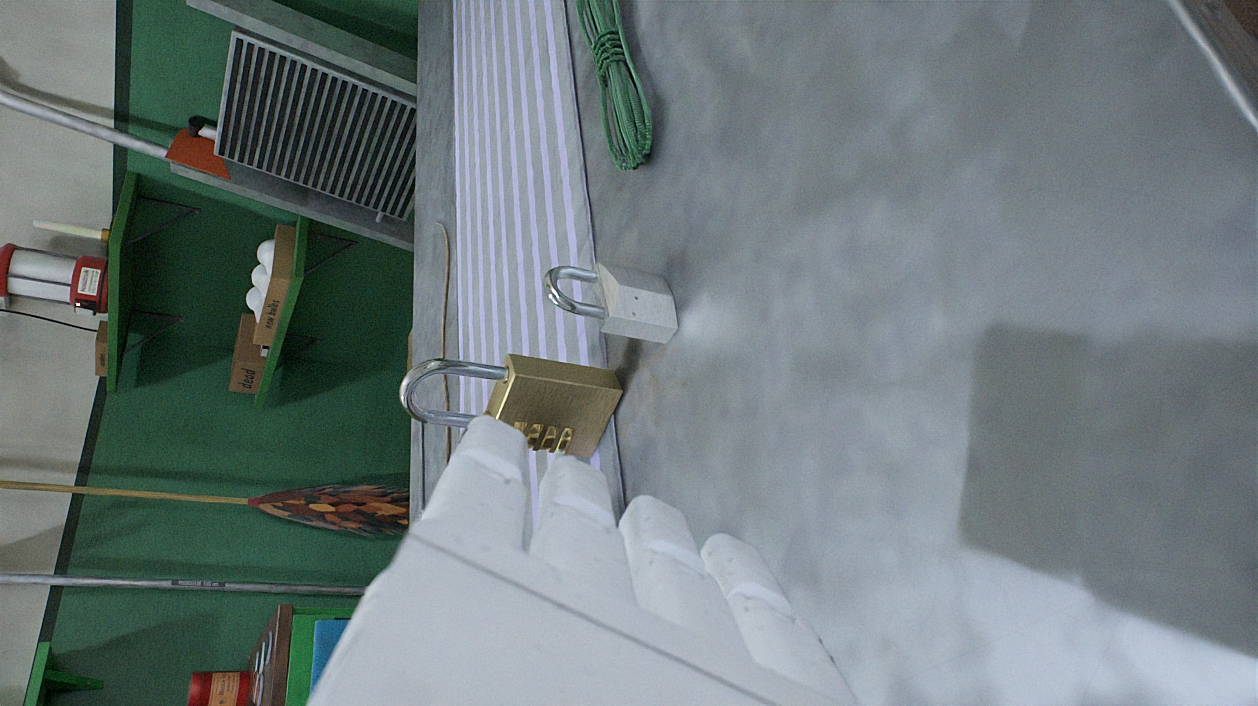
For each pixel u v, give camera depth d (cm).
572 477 17.0
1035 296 19.6
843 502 24.2
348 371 216.4
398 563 7.8
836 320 25.6
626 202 40.2
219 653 171.2
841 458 24.5
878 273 24.3
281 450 198.0
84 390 184.1
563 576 9.4
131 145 138.1
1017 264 20.2
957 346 21.4
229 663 171.1
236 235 169.9
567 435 37.6
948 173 22.6
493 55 64.9
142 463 182.3
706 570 18.2
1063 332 18.8
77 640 161.1
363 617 8.4
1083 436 18.1
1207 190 16.6
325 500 184.8
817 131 27.9
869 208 25.1
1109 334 17.9
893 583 22.1
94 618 164.1
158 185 155.8
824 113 27.7
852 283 25.2
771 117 30.4
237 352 184.2
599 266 34.1
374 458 207.9
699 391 31.9
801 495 25.8
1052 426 18.7
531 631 7.8
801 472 26.0
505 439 17.1
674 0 38.8
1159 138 17.6
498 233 57.0
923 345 22.4
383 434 212.2
